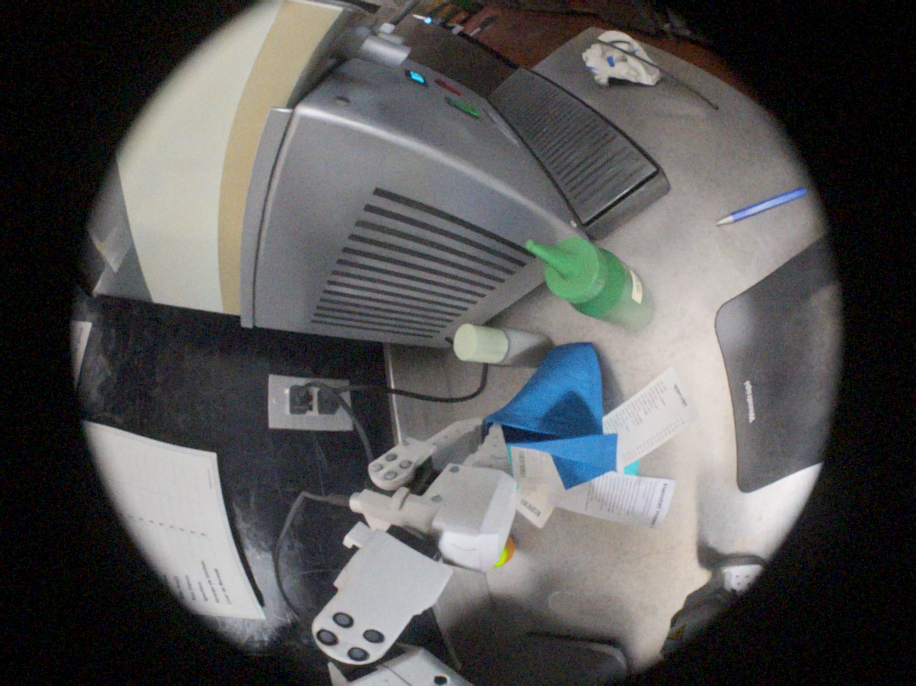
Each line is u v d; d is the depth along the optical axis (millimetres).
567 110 262
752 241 127
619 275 161
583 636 155
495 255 244
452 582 289
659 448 195
